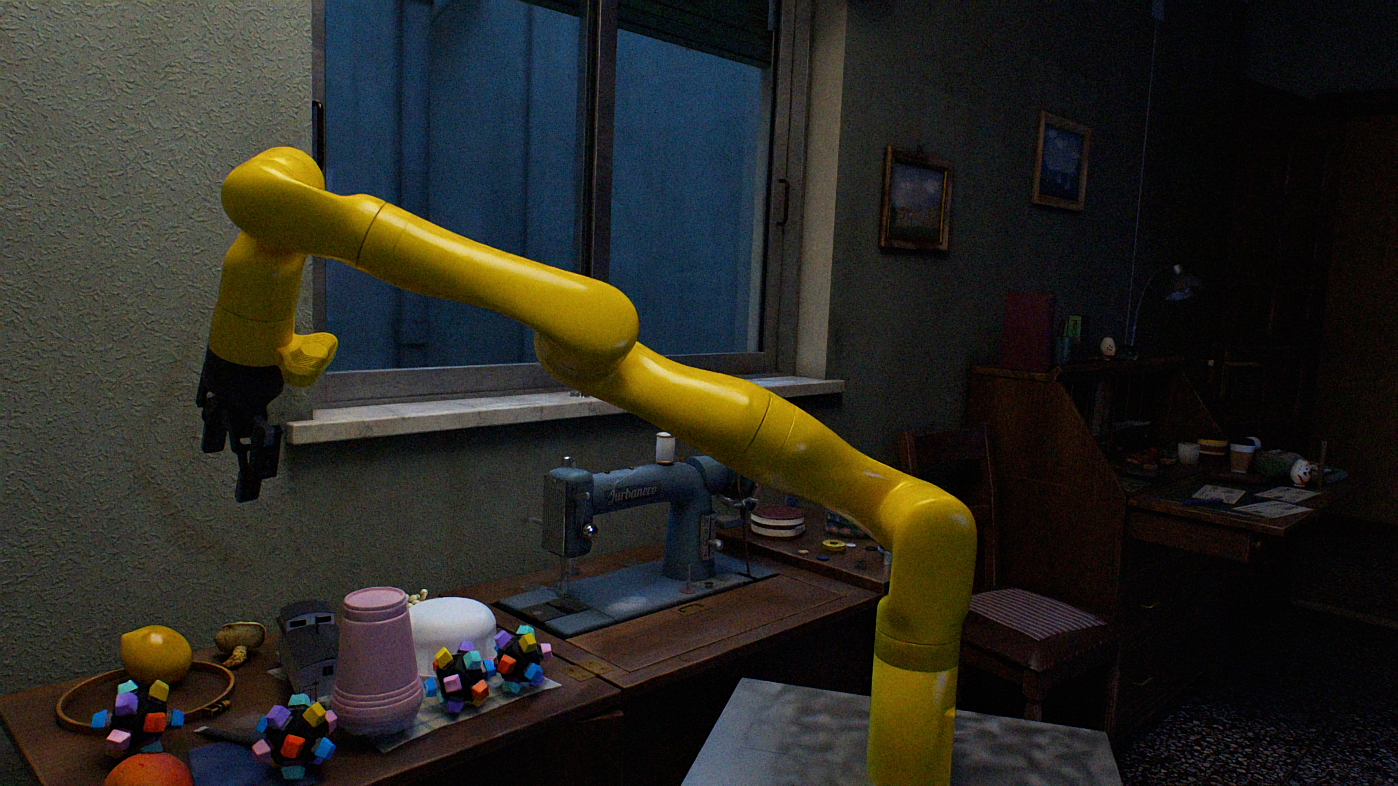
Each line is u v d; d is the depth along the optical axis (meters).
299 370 0.926
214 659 1.223
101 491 1.201
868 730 1.181
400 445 1.488
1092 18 3.036
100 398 1.188
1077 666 2.265
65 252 1.144
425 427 1.482
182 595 1.284
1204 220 4.000
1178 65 3.597
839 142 2.186
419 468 1.516
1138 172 3.443
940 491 1.022
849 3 2.153
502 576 1.655
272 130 1.297
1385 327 5.297
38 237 1.123
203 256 1.254
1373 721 2.964
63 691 1.118
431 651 1.153
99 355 1.182
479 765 1.110
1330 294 5.468
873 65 2.244
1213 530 2.317
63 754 0.981
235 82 1.257
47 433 1.152
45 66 1.109
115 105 1.163
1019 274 2.883
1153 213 3.589
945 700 1.027
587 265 1.844
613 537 1.829
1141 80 3.367
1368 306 5.346
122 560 1.227
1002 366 2.679
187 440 1.266
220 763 0.973
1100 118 3.163
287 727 0.941
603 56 1.800
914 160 2.395
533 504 1.684
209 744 1.013
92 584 1.206
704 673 1.332
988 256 2.736
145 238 1.203
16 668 1.158
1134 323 3.211
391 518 1.491
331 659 1.081
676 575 1.599
